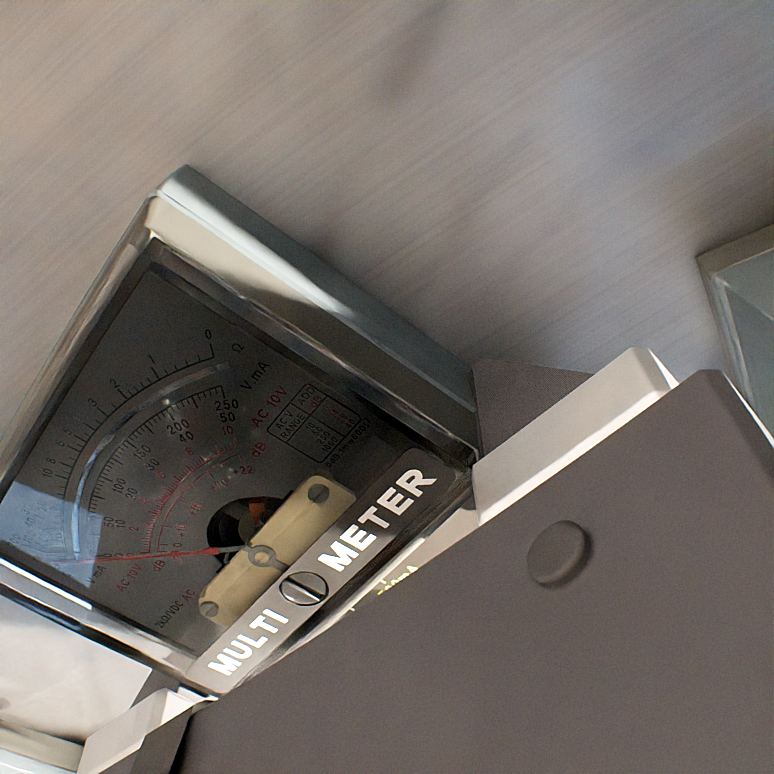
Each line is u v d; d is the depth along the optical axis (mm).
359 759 65
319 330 96
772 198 113
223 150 106
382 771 62
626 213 113
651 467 62
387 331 110
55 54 97
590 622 56
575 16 98
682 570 53
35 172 105
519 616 63
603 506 63
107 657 163
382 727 66
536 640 59
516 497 83
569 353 126
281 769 73
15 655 162
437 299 120
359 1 96
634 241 116
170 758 86
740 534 51
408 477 99
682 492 58
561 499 68
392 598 78
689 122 106
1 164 104
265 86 101
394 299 120
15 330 119
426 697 65
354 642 78
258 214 111
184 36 97
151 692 129
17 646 160
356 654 76
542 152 108
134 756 98
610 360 127
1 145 103
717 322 119
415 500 101
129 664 164
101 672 166
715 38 99
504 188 111
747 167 110
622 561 58
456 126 105
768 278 100
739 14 97
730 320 108
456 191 111
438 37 99
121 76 99
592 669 53
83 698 171
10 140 102
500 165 109
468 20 98
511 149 108
